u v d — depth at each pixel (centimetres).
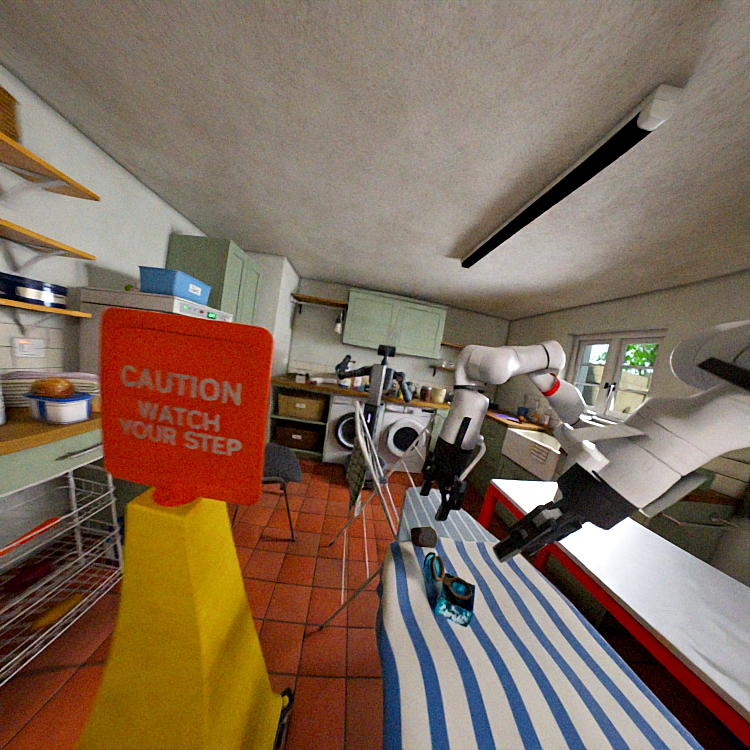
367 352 294.6
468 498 224.4
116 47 57.3
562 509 22.3
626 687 24.3
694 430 15.5
